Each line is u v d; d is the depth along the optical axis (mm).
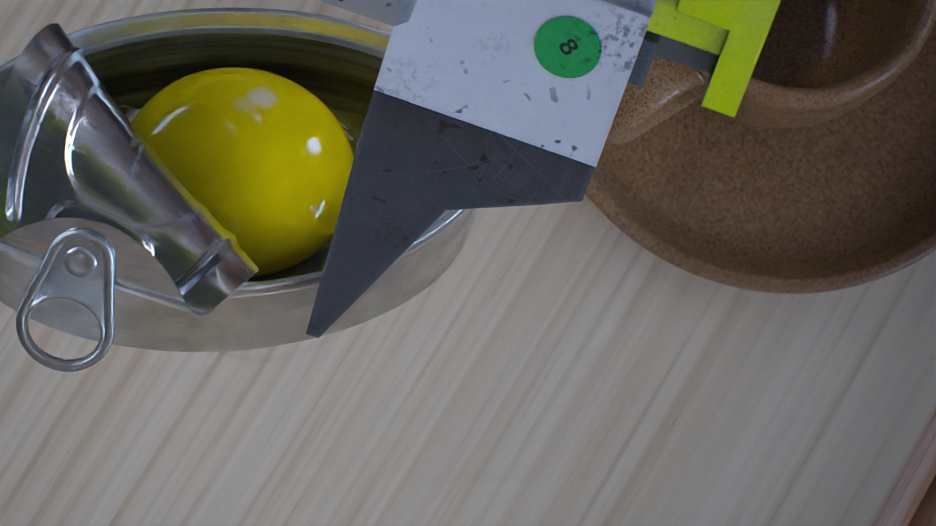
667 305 578
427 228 395
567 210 584
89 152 416
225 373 576
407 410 573
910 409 571
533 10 364
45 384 576
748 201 576
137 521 568
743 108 541
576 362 575
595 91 367
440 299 580
